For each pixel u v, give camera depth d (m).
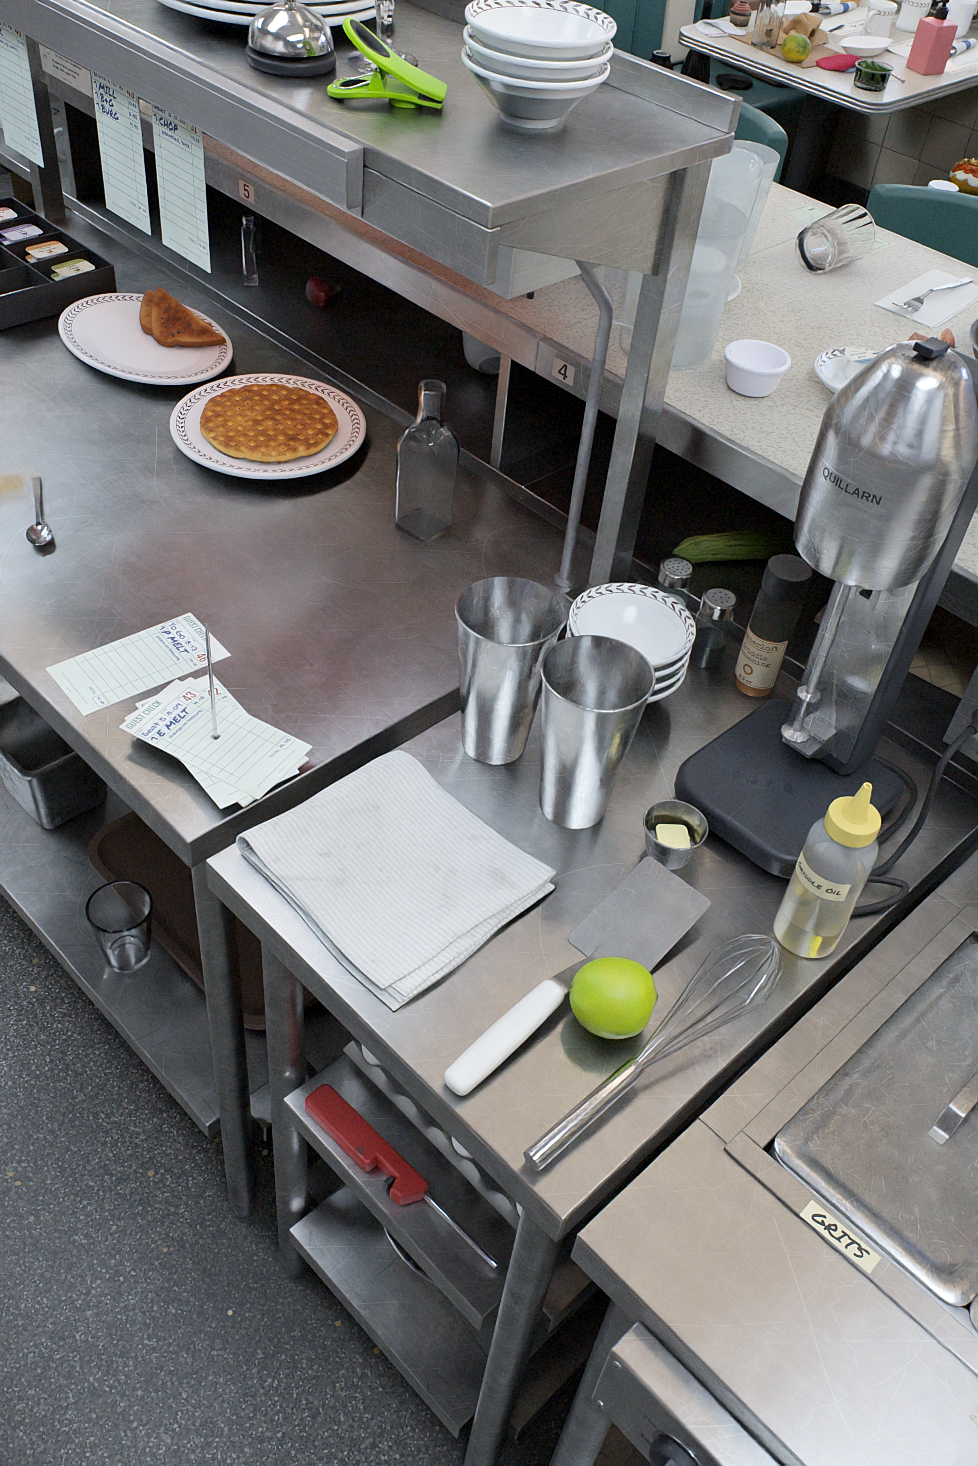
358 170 1.094
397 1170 1.332
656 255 1.226
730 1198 0.981
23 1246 1.777
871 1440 0.865
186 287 1.984
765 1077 1.061
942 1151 1.020
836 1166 1.002
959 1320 0.925
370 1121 1.393
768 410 1.440
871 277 1.725
